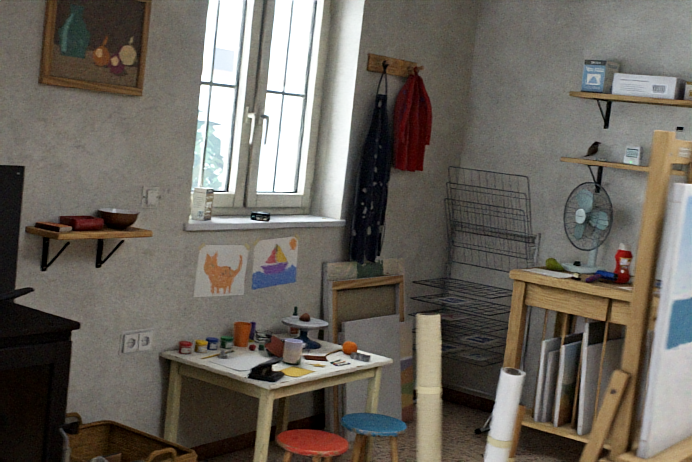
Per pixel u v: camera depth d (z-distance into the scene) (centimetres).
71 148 370.9
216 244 437.6
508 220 570.3
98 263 387.6
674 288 237.3
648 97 502.8
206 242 432.6
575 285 483.6
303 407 502.7
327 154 507.5
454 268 589.8
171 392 419.9
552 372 504.2
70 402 387.4
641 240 241.3
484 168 578.0
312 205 513.1
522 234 562.5
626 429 244.2
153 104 398.5
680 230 234.8
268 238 463.8
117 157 388.2
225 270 444.2
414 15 529.2
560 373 496.2
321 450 389.7
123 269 398.6
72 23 361.0
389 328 525.9
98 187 383.1
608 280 491.8
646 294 241.0
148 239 406.6
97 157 380.7
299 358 421.3
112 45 376.2
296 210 505.0
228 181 466.1
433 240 575.7
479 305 581.3
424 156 555.9
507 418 256.3
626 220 532.9
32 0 349.3
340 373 421.7
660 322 236.3
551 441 537.0
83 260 382.5
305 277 489.1
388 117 524.0
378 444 499.8
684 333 247.6
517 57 565.6
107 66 375.8
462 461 488.3
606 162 515.2
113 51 377.0
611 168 536.9
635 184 529.9
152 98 397.6
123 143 389.5
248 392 398.5
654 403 237.8
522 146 564.8
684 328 247.1
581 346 509.1
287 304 481.3
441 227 580.4
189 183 419.8
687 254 241.1
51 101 361.2
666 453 245.6
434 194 569.5
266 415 392.8
